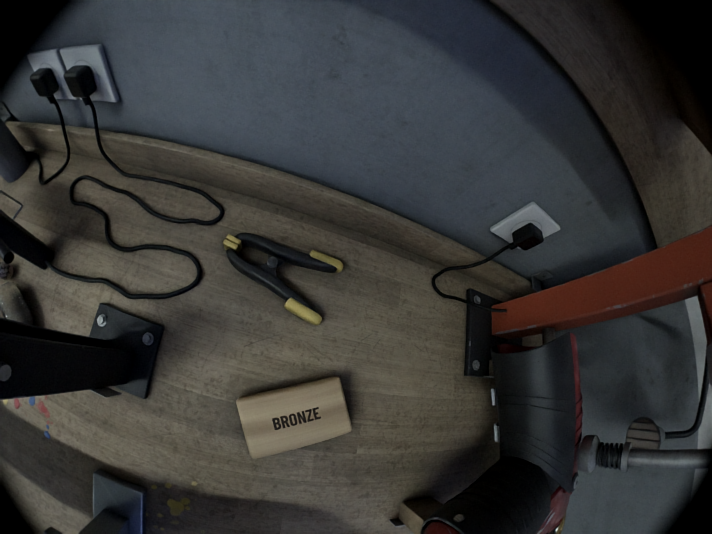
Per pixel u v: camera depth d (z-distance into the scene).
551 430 0.195
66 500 0.099
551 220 0.265
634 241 0.236
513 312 0.359
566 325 0.280
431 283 0.389
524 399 0.226
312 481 0.236
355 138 0.237
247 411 0.212
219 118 0.219
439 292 0.383
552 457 0.183
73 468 0.123
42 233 0.174
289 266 0.310
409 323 0.351
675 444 0.130
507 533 0.129
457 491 0.293
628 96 0.083
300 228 0.332
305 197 0.304
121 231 0.232
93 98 0.150
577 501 0.252
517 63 0.119
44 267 0.164
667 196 0.131
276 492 0.217
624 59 0.061
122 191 0.239
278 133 0.240
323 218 0.344
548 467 0.182
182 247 0.262
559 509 0.163
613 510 0.174
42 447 0.109
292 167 0.291
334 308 0.315
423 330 0.356
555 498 0.164
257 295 0.283
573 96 0.121
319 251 0.332
